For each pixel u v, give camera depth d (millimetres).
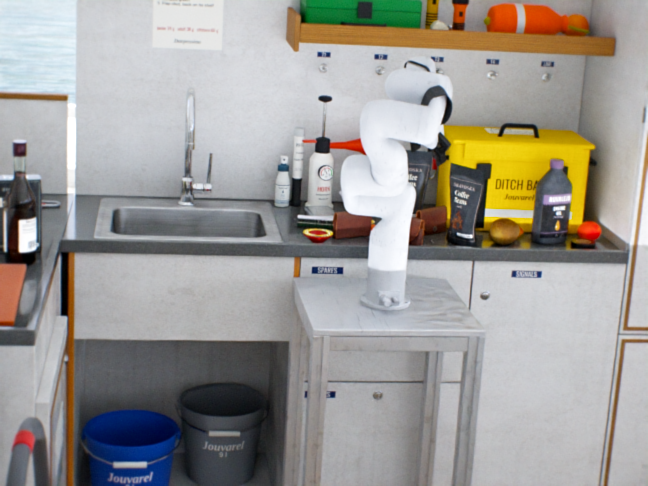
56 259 3196
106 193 3850
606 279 3557
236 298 3436
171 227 3758
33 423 1968
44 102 3755
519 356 3586
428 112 2870
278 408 3762
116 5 3706
